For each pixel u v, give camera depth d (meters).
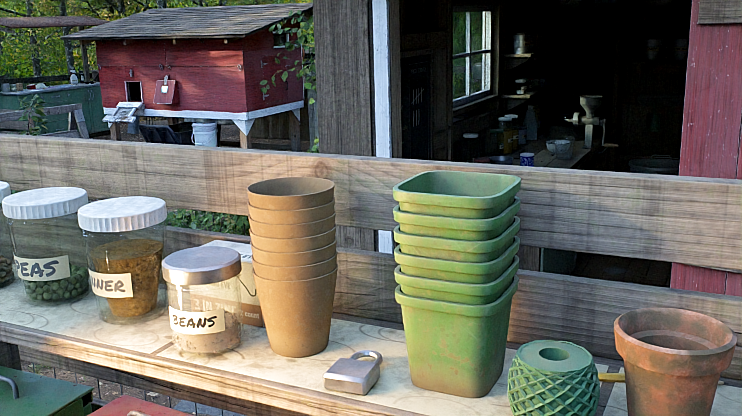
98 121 12.260
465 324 0.589
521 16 5.761
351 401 0.613
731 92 2.411
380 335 0.737
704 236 0.604
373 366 0.638
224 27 8.269
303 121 11.252
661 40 5.574
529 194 0.661
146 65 8.807
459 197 0.561
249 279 0.756
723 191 0.590
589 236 0.646
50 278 0.824
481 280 0.577
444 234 0.578
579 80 6.177
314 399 0.624
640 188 0.618
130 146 0.856
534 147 5.249
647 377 0.536
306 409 0.630
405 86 3.731
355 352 0.678
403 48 3.704
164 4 15.535
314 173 0.755
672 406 0.533
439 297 0.593
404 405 0.604
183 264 0.686
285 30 8.140
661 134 5.994
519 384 0.556
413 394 0.621
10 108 10.980
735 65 2.387
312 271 0.665
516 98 5.280
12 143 0.944
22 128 10.792
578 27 5.997
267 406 1.007
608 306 0.663
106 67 9.106
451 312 0.587
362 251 0.772
